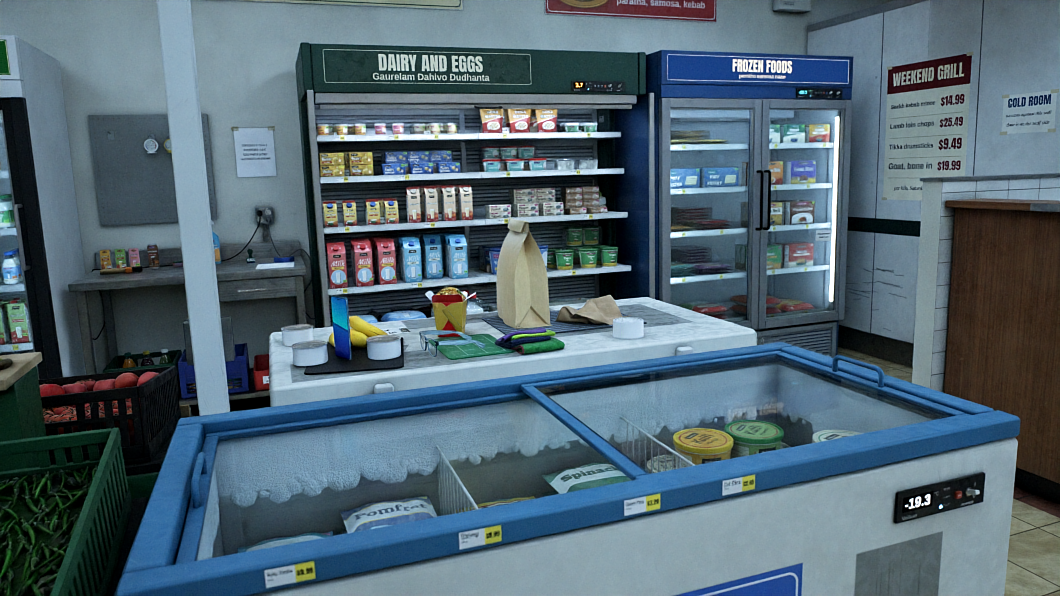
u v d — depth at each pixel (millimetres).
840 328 5367
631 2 4924
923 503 1281
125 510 1326
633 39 4976
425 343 1893
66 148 3827
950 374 3198
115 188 4025
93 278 3636
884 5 4742
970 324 3084
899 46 4664
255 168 4274
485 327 2192
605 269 4427
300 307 3867
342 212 3957
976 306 3050
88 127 3962
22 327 3392
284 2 4201
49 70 3624
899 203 4773
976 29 4147
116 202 4037
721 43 5209
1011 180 3215
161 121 4056
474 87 3890
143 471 1579
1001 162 4075
